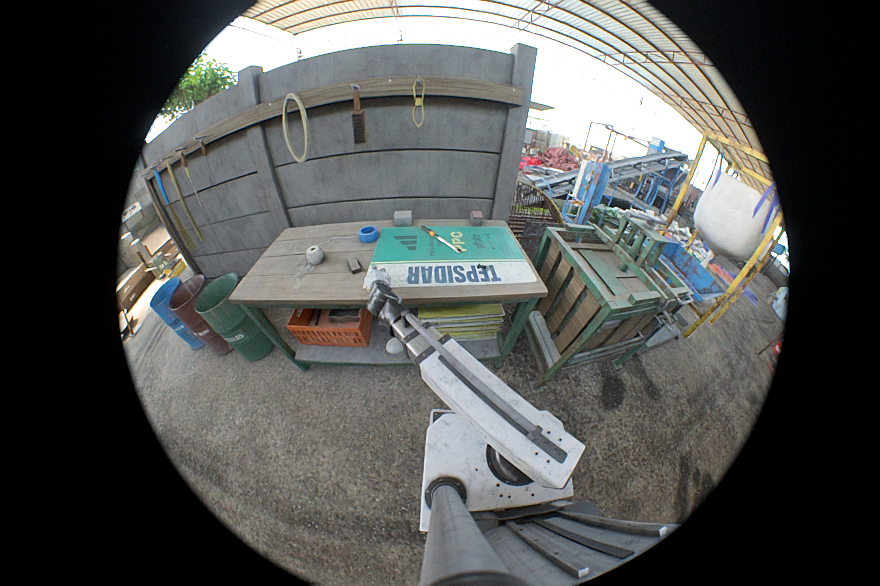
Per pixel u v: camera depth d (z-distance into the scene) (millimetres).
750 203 702
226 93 512
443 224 1201
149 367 666
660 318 857
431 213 1322
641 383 1194
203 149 598
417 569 416
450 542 69
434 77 741
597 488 698
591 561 63
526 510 253
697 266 1241
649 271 827
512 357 1430
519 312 972
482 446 383
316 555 362
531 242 2004
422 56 693
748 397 721
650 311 760
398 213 1156
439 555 56
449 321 1149
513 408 300
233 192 941
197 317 851
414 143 1009
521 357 1430
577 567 58
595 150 16881
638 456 782
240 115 613
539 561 90
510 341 1107
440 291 789
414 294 769
